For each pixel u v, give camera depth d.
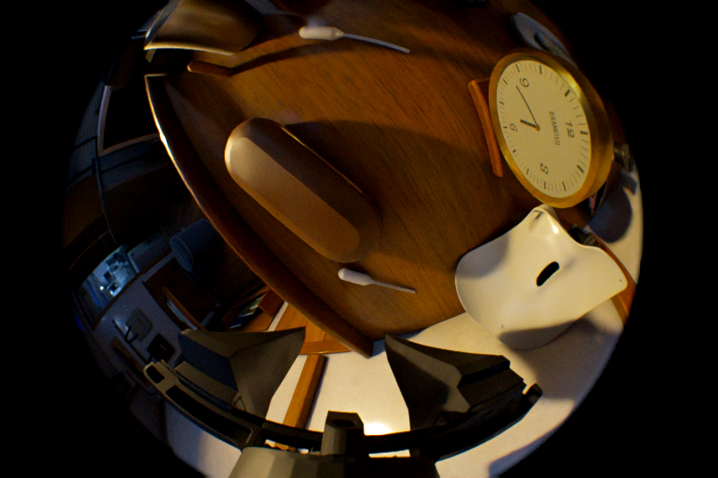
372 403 0.154
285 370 0.073
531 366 0.070
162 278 1.329
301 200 0.116
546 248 0.090
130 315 0.678
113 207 0.367
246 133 0.100
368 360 0.226
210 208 0.151
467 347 0.150
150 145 0.682
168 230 1.566
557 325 0.071
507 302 0.127
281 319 0.522
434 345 0.184
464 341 0.159
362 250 0.127
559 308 0.076
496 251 0.136
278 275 0.188
